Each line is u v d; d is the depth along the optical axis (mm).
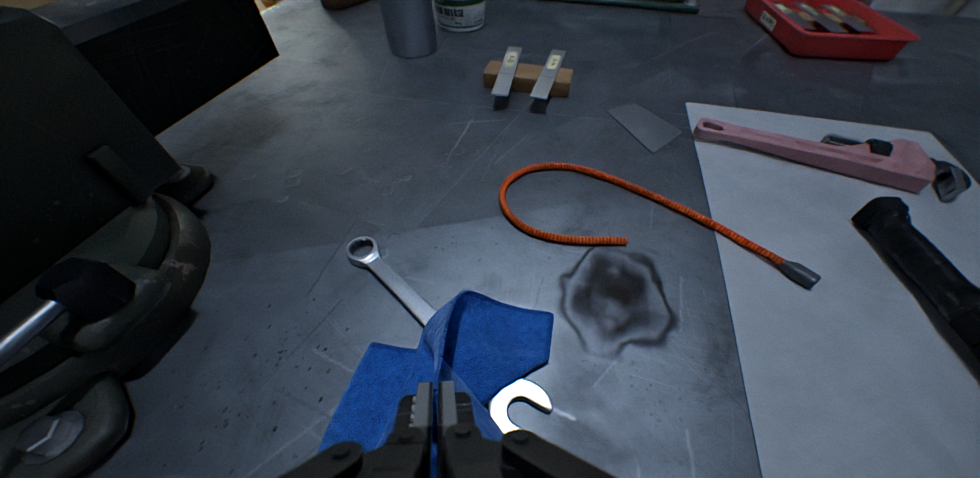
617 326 276
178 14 304
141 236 266
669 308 287
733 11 757
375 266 300
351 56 585
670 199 372
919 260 293
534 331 270
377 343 255
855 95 525
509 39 641
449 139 437
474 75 548
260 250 320
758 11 709
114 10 269
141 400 237
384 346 255
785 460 219
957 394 246
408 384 240
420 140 434
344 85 521
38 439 196
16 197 220
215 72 344
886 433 229
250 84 519
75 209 247
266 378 247
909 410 239
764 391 245
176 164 307
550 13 732
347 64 566
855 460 219
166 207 316
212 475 210
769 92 527
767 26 678
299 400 238
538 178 391
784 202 369
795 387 247
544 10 743
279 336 268
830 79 557
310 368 252
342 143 428
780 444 224
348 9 730
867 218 333
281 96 498
